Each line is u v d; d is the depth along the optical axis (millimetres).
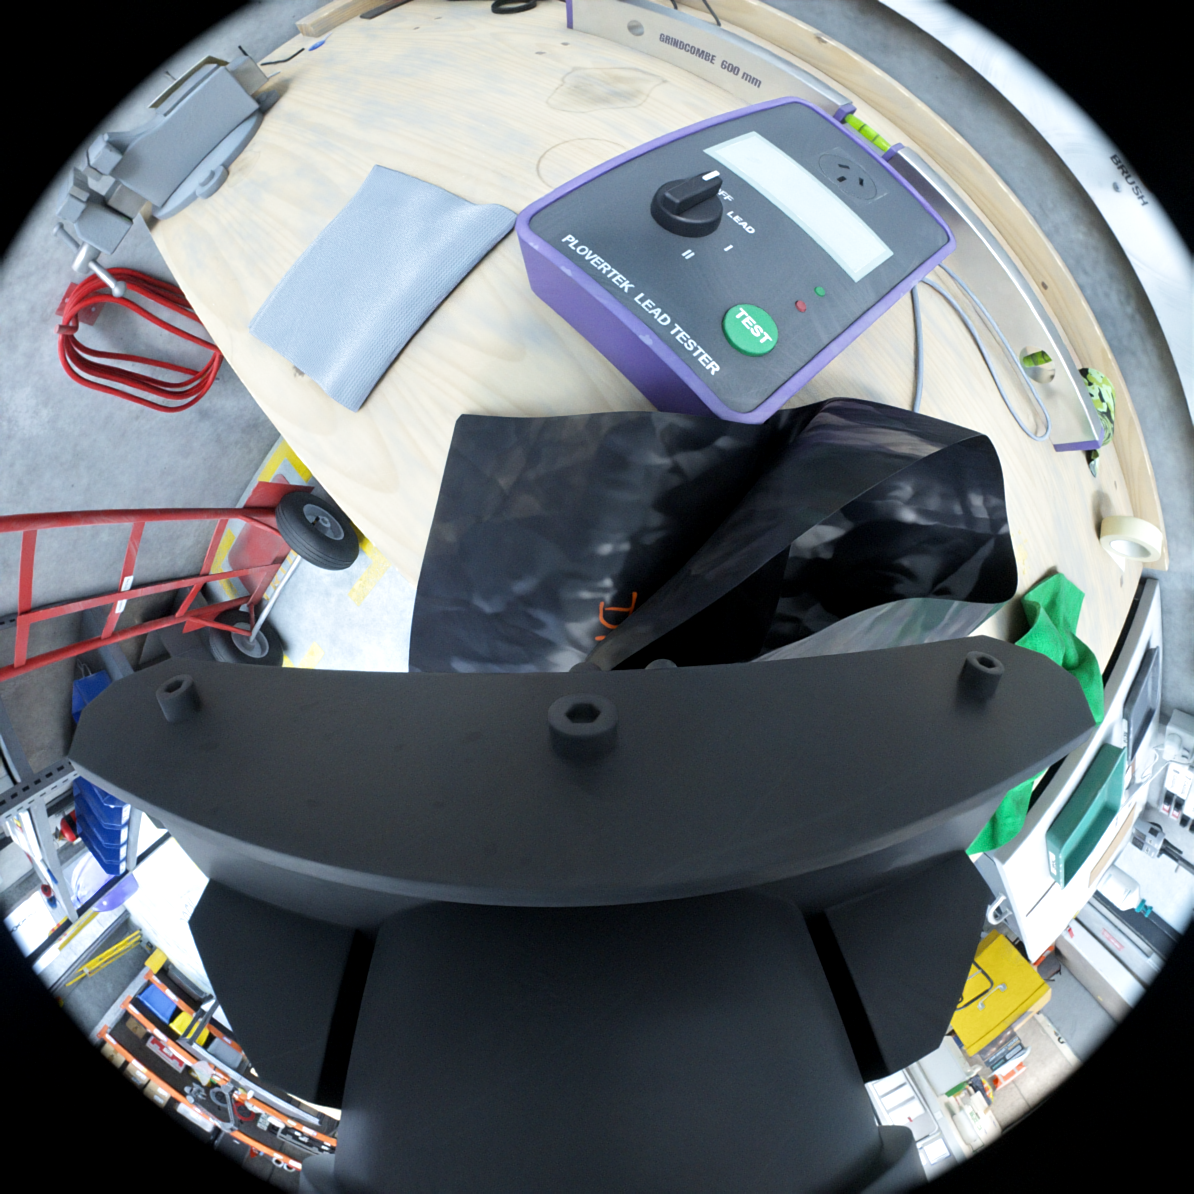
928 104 125
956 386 213
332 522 1027
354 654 1150
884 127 173
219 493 962
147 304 354
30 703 415
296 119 162
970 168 151
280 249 190
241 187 173
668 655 188
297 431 212
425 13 134
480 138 183
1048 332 153
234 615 997
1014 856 256
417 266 186
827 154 137
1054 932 329
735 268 151
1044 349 166
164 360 487
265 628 1091
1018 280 148
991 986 845
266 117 154
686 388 161
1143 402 152
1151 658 216
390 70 158
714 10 137
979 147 128
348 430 213
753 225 147
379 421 213
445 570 211
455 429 213
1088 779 237
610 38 158
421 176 188
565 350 211
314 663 1153
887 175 138
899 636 142
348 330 198
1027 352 206
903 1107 1159
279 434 1048
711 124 134
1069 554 231
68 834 562
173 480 741
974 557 170
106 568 633
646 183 144
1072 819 228
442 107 175
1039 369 194
